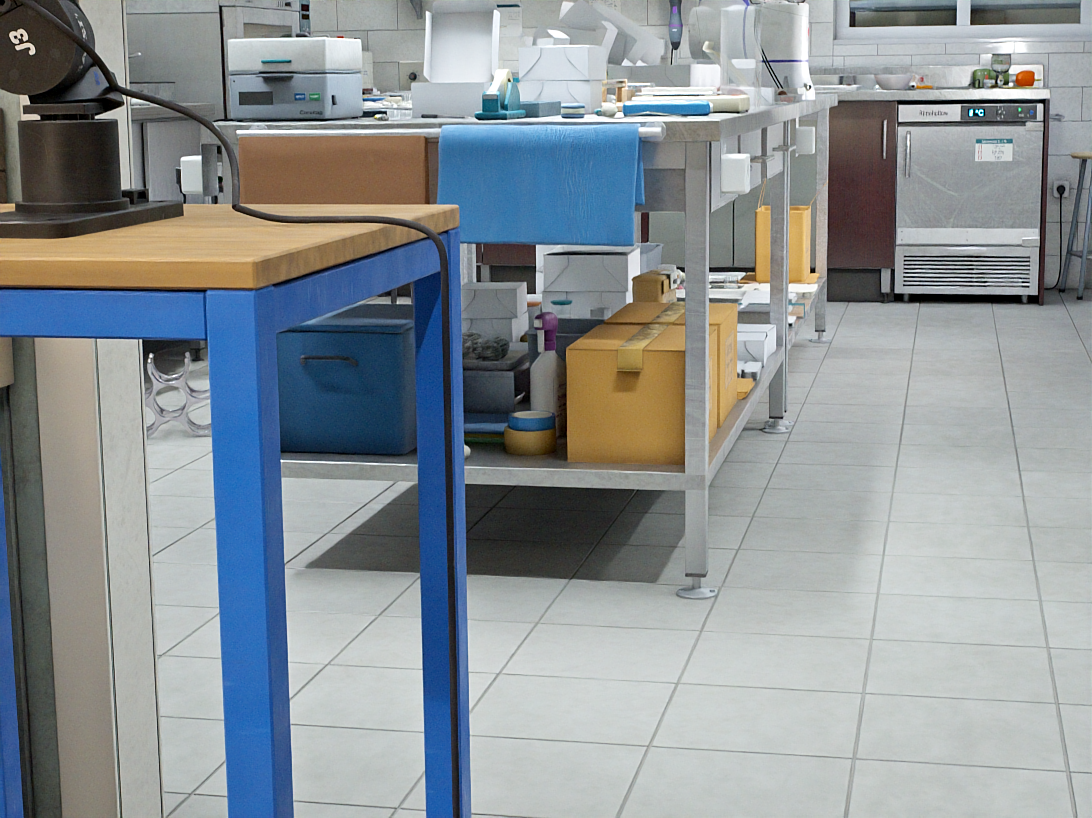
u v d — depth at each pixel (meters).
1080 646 3.279
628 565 3.856
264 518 0.984
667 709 2.988
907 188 8.018
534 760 2.767
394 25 9.028
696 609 3.534
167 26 6.672
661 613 3.511
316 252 1.051
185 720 2.958
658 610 3.531
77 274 0.982
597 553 3.956
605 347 3.660
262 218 1.171
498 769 2.733
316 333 3.767
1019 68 8.460
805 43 5.688
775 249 5.171
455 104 3.808
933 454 4.931
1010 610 3.502
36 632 1.862
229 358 0.972
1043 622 3.432
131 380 1.879
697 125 3.437
